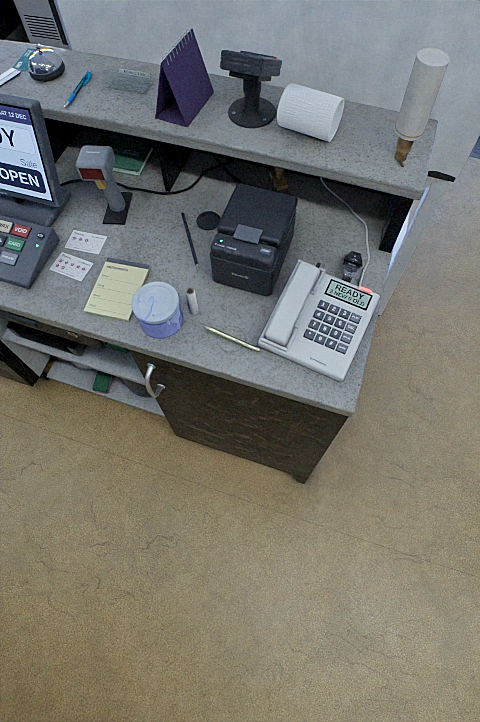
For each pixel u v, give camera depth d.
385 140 0.927
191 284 1.021
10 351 1.544
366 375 1.850
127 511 1.640
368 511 1.626
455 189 2.272
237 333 0.967
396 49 0.977
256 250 0.900
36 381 1.750
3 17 2.675
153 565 1.562
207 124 0.955
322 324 0.922
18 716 1.372
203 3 1.014
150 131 0.958
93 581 1.542
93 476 1.695
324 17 0.968
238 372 0.929
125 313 0.982
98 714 1.375
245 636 1.465
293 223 1.002
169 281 1.026
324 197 1.125
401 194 0.892
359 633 1.462
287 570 1.549
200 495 1.661
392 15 0.915
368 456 1.710
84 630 1.478
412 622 1.472
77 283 1.028
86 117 0.979
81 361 1.435
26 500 1.660
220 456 1.720
